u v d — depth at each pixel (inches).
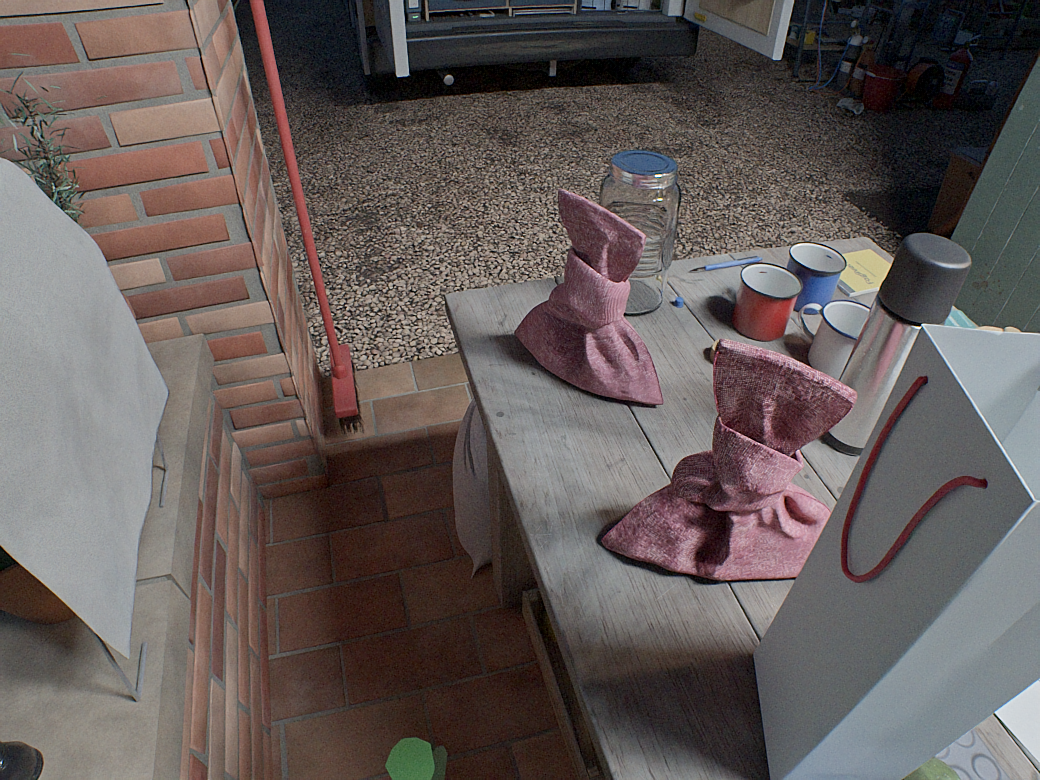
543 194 112.53
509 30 126.64
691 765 18.20
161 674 27.36
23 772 22.90
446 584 55.12
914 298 22.19
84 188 37.23
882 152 136.07
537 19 131.13
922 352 11.76
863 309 31.59
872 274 39.25
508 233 101.75
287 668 48.66
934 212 105.35
